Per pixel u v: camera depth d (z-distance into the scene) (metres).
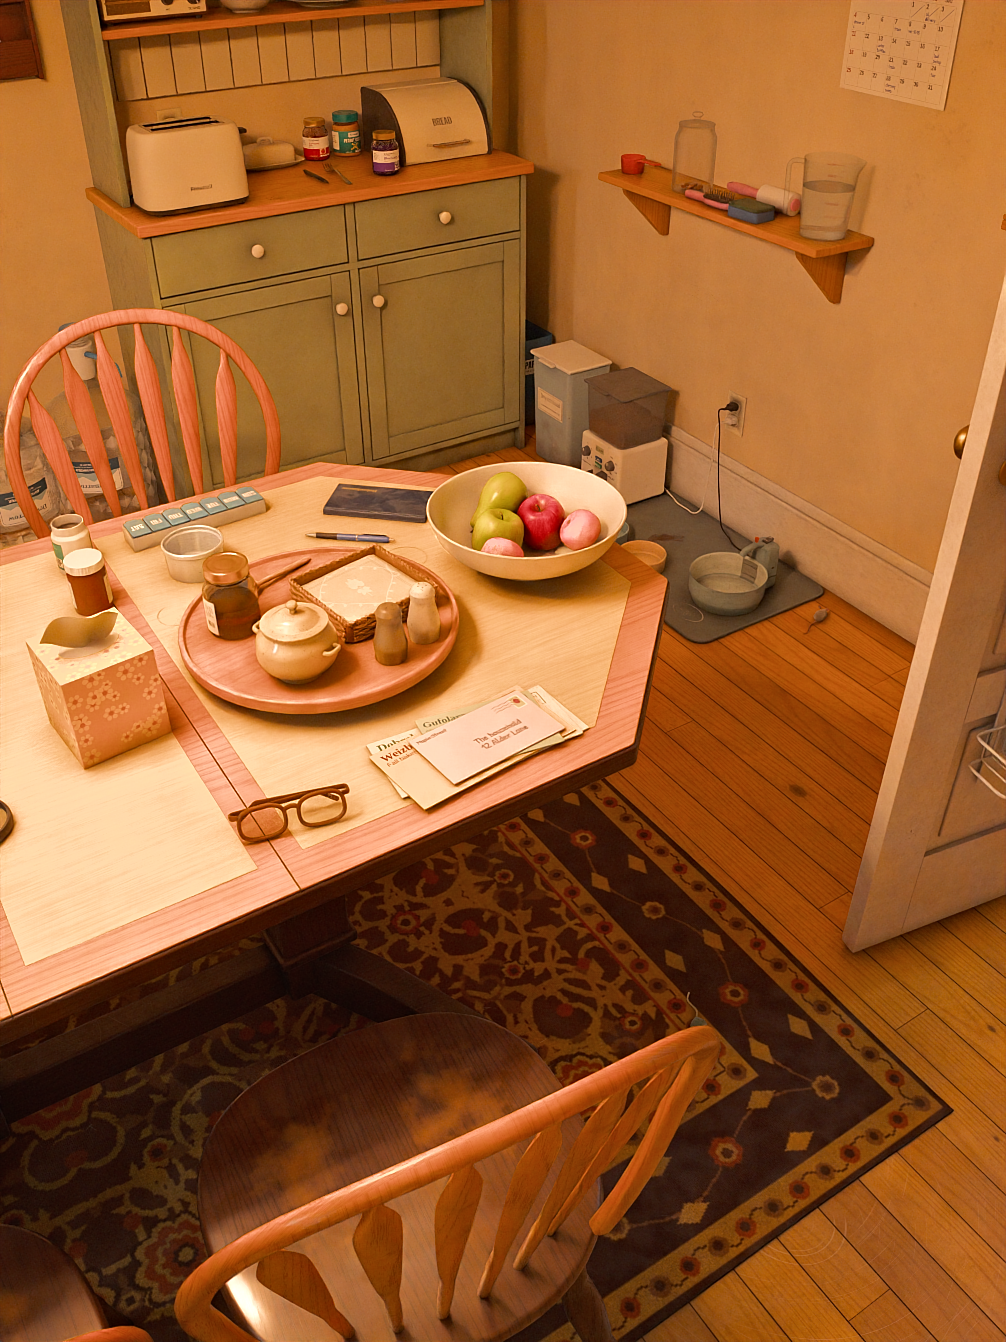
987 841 2.038
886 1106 1.826
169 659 1.545
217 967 1.884
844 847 2.297
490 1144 0.786
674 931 2.119
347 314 3.154
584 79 3.242
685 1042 0.901
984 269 2.364
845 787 2.439
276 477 1.966
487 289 3.365
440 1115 1.344
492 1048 1.414
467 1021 1.445
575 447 3.536
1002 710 1.822
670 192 2.871
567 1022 1.959
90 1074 1.785
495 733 1.403
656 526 3.318
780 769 2.485
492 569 1.599
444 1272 1.014
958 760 1.878
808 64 2.569
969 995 2.005
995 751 1.896
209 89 3.053
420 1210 1.252
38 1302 1.162
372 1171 1.288
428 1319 1.156
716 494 3.322
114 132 2.746
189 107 3.083
